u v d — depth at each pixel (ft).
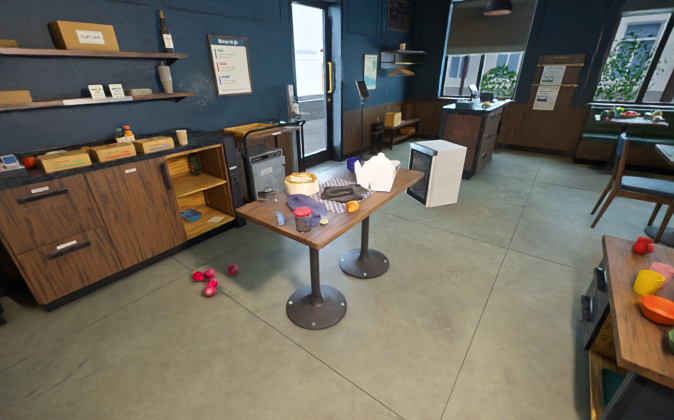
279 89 11.636
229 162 8.678
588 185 12.634
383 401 4.527
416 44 19.533
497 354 5.242
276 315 6.150
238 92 10.202
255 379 4.878
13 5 5.814
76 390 4.749
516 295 6.593
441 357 5.203
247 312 6.238
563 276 7.169
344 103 15.261
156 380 4.886
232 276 7.342
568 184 12.774
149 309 6.355
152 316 6.171
